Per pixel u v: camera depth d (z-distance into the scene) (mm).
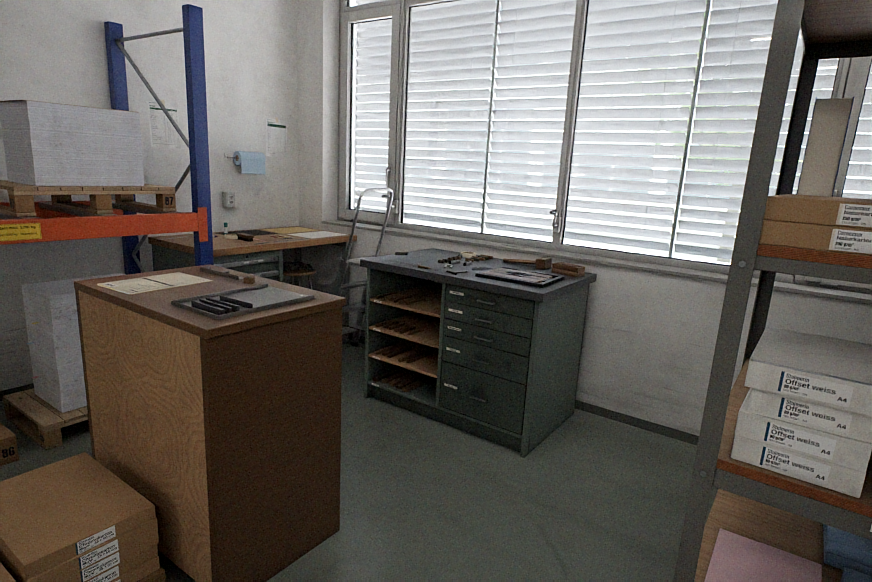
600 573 2059
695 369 3033
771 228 997
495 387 2888
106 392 2014
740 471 1085
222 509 1717
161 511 1905
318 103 4383
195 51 2813
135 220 2717
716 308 2921
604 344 3316
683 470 2819
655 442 3101
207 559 1765
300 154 4599
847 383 968
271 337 1756
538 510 2421
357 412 3273
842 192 2679
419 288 3663
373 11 4104
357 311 4503
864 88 2540
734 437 1102
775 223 992
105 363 1979
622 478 2714
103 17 3260
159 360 1740
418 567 2040
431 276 2980
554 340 2914
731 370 1059
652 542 2250
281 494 1916
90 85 3268
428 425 3158
